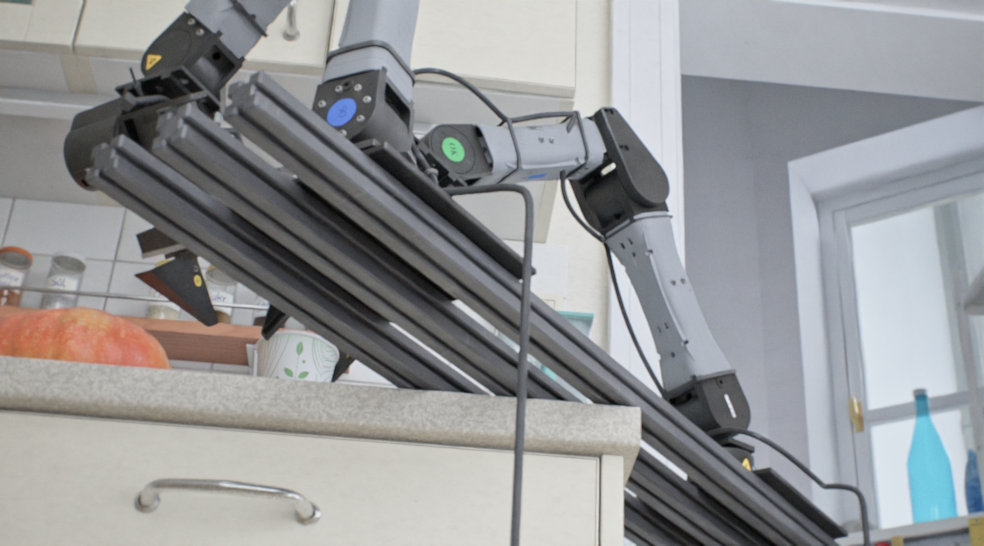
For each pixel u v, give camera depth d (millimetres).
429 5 1751
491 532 1156
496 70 1712
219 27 1278
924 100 3485
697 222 3565
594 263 1994
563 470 1190
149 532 1134
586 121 1570
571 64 1734
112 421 1181
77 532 1129
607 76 2173
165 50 1294
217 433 1183
